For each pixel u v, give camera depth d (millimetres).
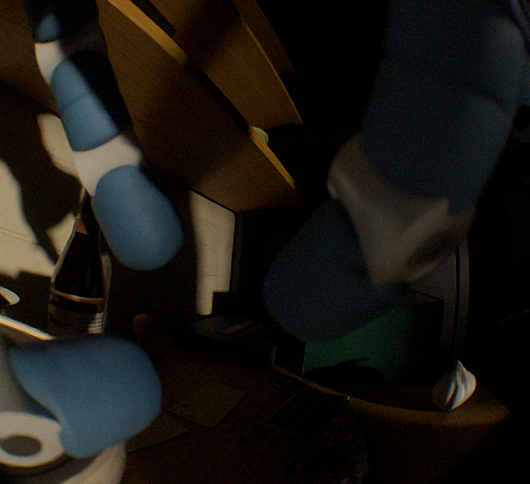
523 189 1070
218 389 195
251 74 525
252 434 111
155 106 268
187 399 164
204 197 609
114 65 199
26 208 236
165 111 278
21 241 223
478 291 1363
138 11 152
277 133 736
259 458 78
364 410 118
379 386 157
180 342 347
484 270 1394
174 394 172
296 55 2168
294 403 149
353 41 1794
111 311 331
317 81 848
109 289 339
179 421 124
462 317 301
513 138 1231
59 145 290
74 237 184
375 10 1340
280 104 621
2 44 124
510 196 1264
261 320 496
